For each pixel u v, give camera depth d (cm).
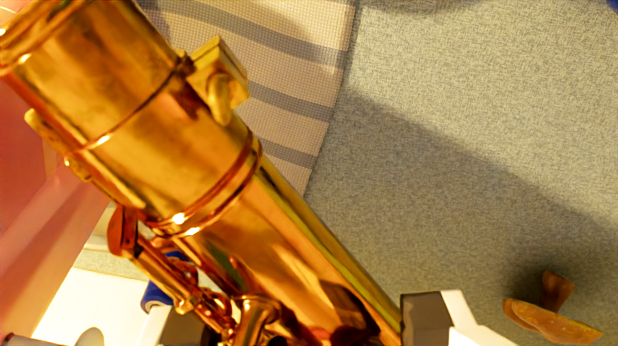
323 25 25.0
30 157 20.3
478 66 25.7
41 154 21.1
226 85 10.1
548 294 32.1
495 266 33.2
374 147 28.9
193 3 24.9
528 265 32.9
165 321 12.8
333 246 13.3
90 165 10.3
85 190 18.1
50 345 14.4
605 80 25.6
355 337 13.6
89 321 40.3
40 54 8.9
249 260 11.8
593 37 24.4
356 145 28.9
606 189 29.2
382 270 34.2
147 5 25.1
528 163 28.7
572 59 25.1
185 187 10.5
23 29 8.7
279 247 11.9
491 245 32.2
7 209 19.3
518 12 24.1
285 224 12.0
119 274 36.6
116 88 9.5
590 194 29.5
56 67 9.1
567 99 26.3
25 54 8.9
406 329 13.6
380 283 34.9
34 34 8.7
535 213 30.6
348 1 24.2
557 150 28.0
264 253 11.8
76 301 41.5
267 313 12.4
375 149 28.9
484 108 27.0
